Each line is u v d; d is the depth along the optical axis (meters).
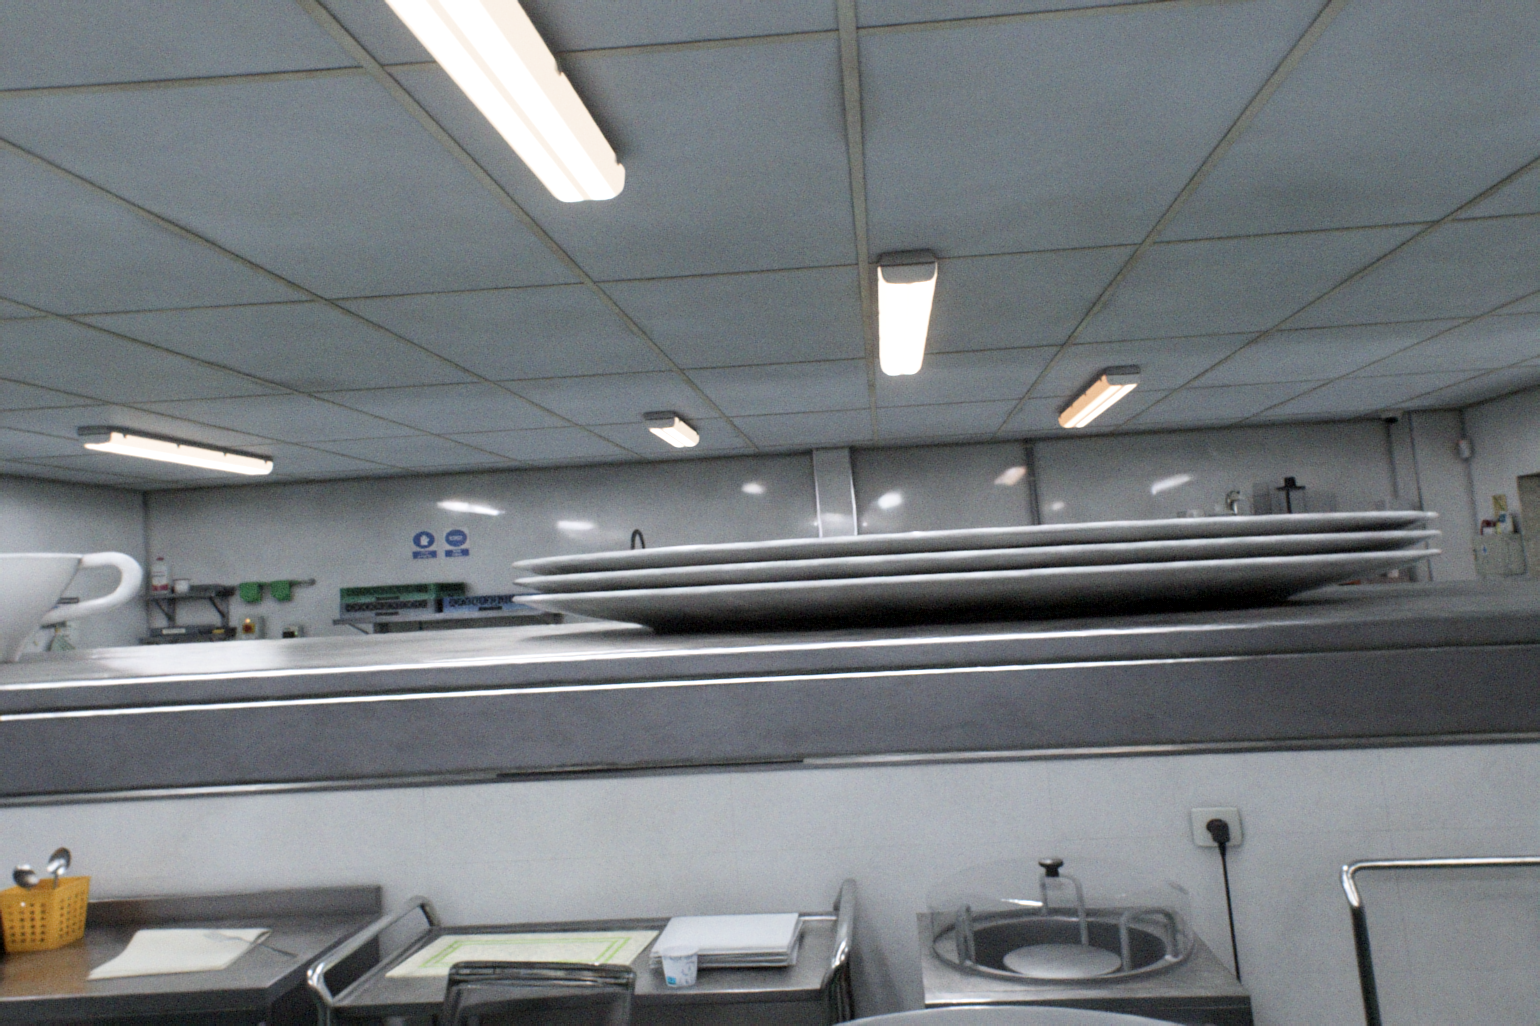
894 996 2.443
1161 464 6.937
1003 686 0.347
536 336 3.539
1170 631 0.345
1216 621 0.350
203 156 2.031
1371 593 0.526
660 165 2.170
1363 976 2.246
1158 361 4.550
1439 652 0.340
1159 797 2.440
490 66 1.565
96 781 0.363
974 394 5.136
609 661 0.355
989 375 4.661
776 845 2.484
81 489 6.776
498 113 1.715
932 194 2.415
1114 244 2.865
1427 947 2.383
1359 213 2.726
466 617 6.613
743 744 0.351
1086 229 2.725
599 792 2.518
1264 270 3.208
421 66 1.723
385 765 0.357
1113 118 2.064
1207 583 0.425
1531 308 3.937
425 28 1.456
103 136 1.932
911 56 1.776
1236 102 2.027
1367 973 2.243
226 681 0.363
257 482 7.195
